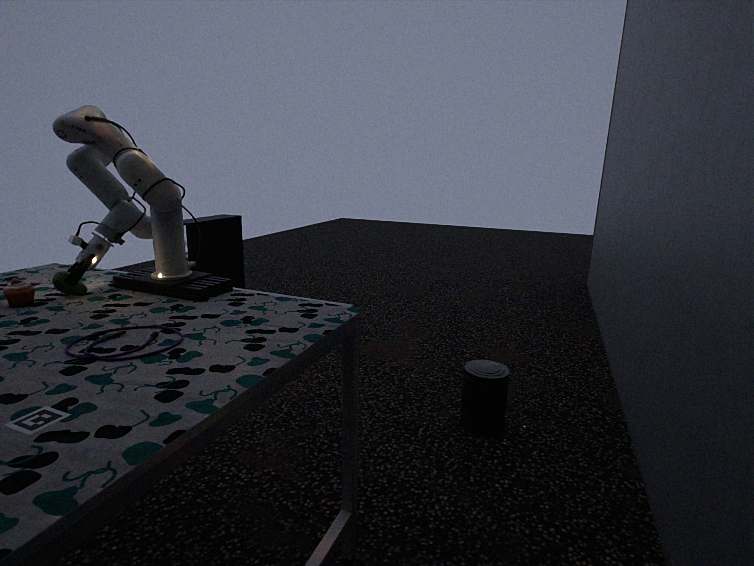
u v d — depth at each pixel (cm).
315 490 192.1
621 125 411.1
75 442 69.1
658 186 239.6
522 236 939.2
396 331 379.4
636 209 292.8
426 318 413.9
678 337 176.5
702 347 150.2
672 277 194.2
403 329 384.5
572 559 161.1
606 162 496.1
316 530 171.1
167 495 187.1
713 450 132.1
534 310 445.3
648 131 283.9
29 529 52.8
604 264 414.2
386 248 763.8
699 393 148.0
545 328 395.5
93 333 110.8
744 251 127.2
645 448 204.6
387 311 431.1
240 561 157.0
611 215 406.5
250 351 104.0
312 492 190.9
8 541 51.0
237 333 114.8
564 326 401.8
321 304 140.3
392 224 1080.9
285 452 216.9
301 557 159.2
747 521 108.2
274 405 258.7
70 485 60.0
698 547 134.5
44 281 158.6
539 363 323.7
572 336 378.0
